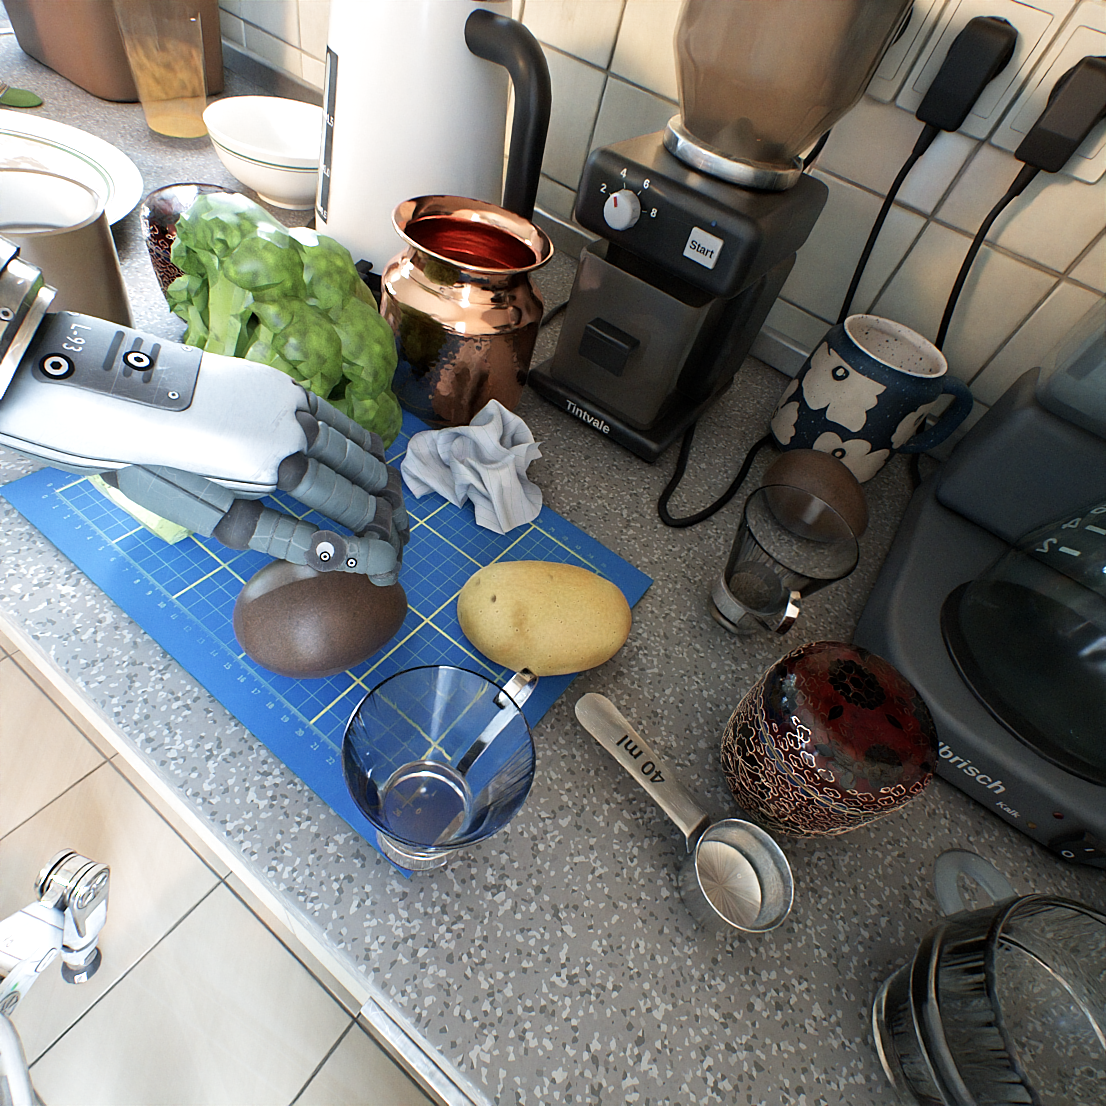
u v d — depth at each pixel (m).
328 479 0.216
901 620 0.357
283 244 0.288
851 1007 0.266
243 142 0.614
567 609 0.306
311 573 0.272
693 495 0.459
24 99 0.624
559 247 0.669
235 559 0.339
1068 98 0.395
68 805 1.044
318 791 0.274
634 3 0.526
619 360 0.412
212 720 0.286
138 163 0.601
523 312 0.403
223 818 0.262
